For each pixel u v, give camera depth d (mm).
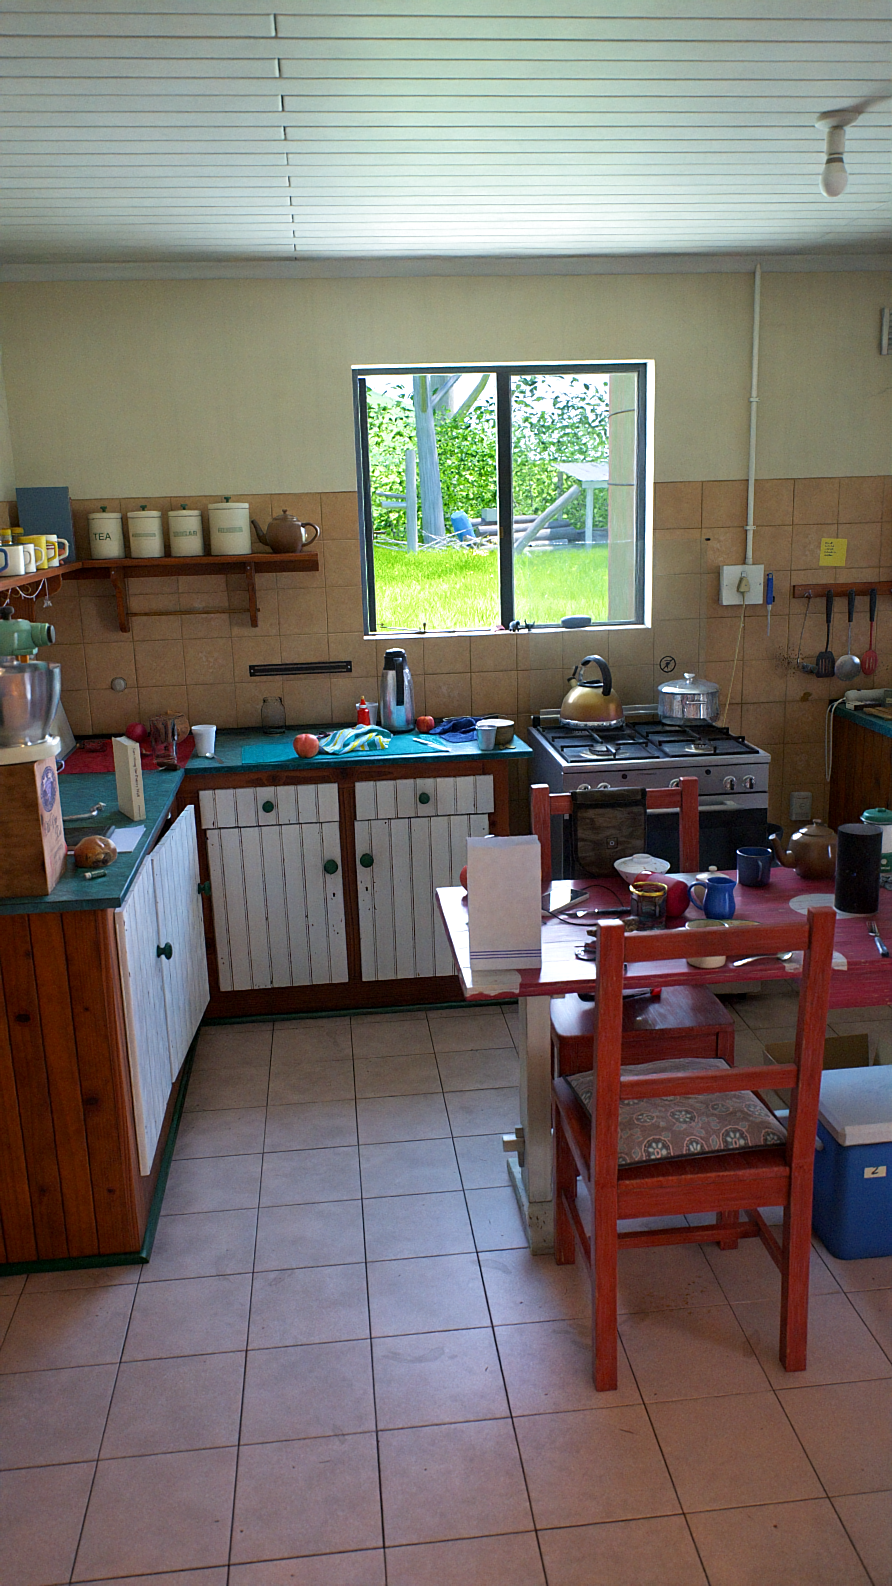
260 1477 2167
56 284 3976
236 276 4017
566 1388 2360
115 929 2701
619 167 2959
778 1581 1931
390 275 4069
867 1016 3967
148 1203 2941
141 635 4274
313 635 4338
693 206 3390
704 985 3140
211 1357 2475
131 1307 2638
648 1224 2879
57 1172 2732
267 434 4159
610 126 2627
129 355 4051
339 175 2955
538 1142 2855
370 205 3270
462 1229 2881
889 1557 1968
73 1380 2421
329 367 4128
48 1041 2654
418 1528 2050
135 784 3177
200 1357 2476
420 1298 2638
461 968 2550
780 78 2348
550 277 4134
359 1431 2267
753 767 3863
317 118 2509
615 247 3939
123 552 4095
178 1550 2021
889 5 2005
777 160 2937
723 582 4405
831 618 4527
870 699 4532
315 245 3763
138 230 3481
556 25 2048
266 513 4219
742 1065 3656
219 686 4346
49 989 2626
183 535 4064
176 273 3991
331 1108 3472
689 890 2784
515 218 3474
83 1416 2325
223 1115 3451
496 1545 2012
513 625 4426
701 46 2164
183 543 4071
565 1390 2355
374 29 2041
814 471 4391
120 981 2728
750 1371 2391
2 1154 2706
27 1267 2763
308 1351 2484
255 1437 2260
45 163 2776
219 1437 2262
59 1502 2126
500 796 3978
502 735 3998
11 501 4030
